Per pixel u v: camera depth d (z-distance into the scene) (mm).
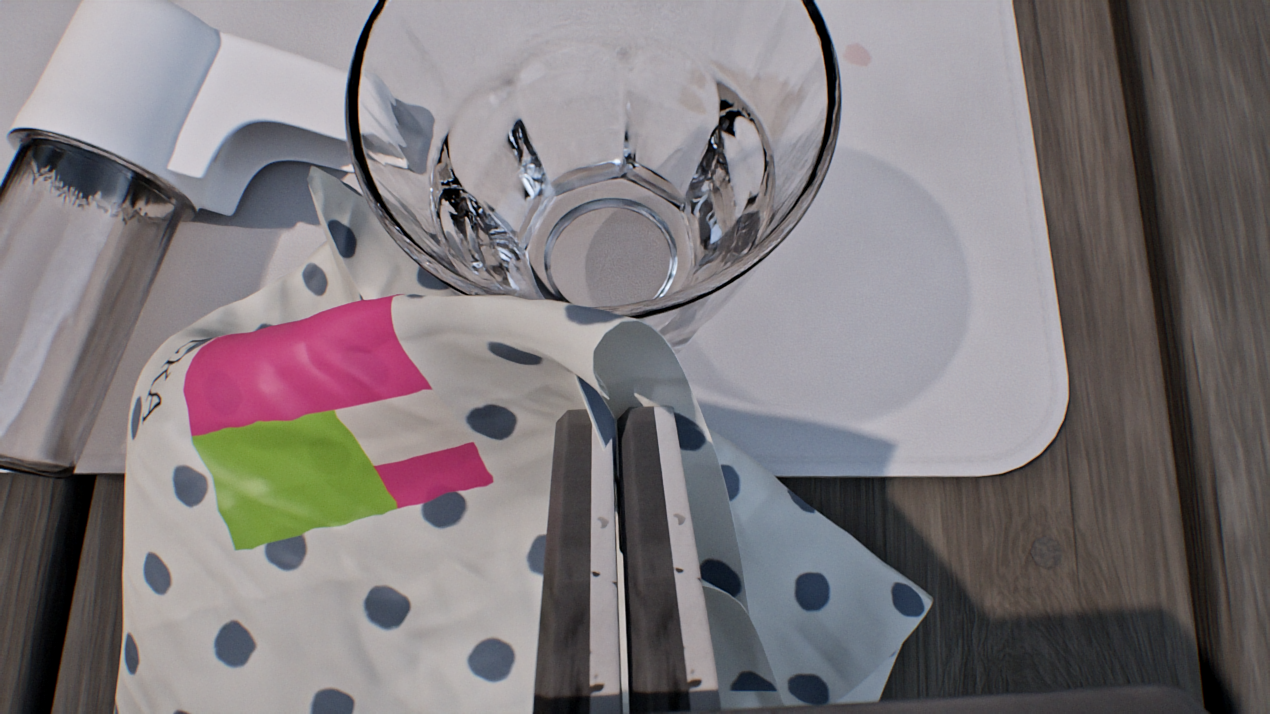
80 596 195
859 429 196
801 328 203
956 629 188
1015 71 221
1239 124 221
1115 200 215
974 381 199
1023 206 210
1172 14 230
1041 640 187
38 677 194
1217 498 195
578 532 94
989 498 196
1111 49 228
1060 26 230
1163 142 220
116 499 201
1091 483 196
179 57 187
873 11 227
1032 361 200
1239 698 184
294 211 215
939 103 219
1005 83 220
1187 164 218
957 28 225
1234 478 195
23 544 198
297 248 212
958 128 217
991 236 208
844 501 196
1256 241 211
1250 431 198
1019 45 228
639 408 118
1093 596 189
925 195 212
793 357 201
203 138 189
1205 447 199
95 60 178
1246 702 183
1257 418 199
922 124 217
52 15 234
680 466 105
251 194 217
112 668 190
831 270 207
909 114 218
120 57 180
